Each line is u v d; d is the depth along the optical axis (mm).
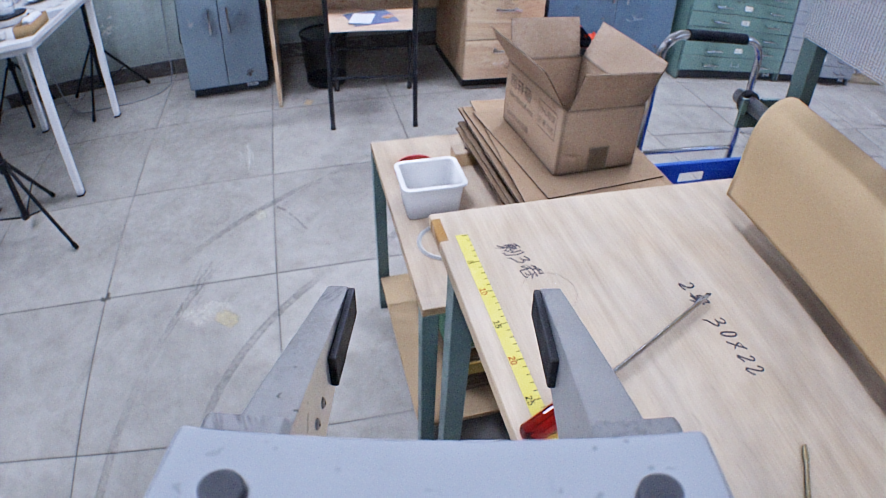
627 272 650
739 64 3190
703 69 3156
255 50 2643
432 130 2504
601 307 605
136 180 2165
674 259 671
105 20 2664
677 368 541
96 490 1156
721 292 627
